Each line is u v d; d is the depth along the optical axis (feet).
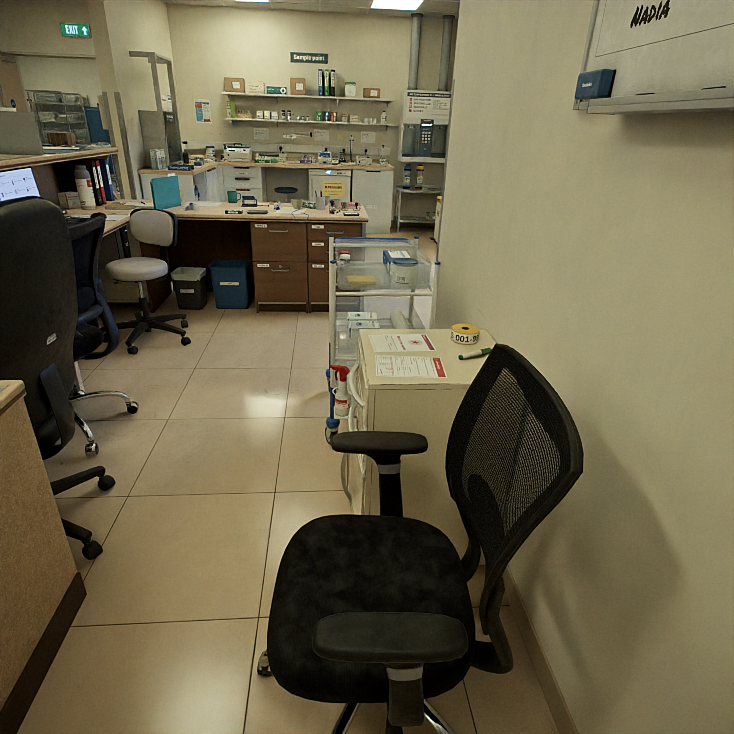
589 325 3.781
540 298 4.635
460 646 2.669
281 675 3.293
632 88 3.167
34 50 20.992
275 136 23.158
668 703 2.933
